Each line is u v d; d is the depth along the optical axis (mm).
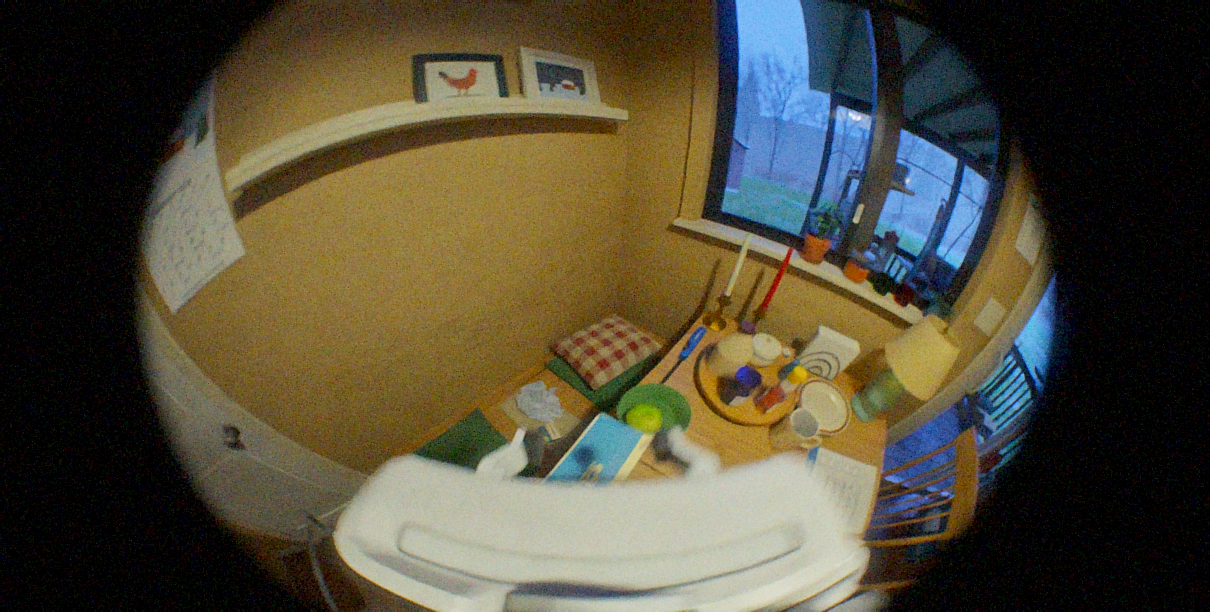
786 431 380
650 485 80
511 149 520
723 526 51
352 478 437
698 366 610
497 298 720
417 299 523
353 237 348
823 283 581
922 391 214
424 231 468
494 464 96
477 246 592
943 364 178
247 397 169
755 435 449
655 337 1133
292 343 286
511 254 686
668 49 472
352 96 198
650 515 63
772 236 683
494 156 500
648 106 654
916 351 254
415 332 550
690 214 781
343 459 420
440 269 541
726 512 58
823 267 554
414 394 608
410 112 256
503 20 270
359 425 467
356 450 463
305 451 295
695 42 401
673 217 847
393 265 444
